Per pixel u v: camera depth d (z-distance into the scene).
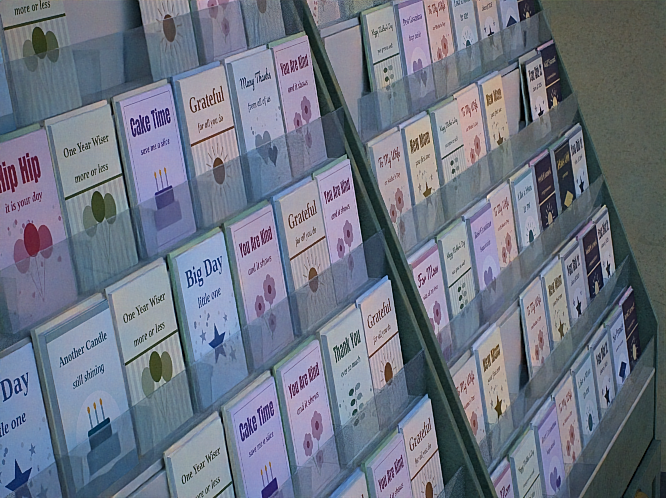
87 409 1.669
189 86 2.007
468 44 3.062
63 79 1.813
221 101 2.085
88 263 1.769
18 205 1.643
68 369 1.642
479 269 2.788
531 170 3.164
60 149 1.733
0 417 1.533
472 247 2.770
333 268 2.306
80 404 1.657
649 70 4.015
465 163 2.868
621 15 4.007
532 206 3.131
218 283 1.968
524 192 3.088
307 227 2.215
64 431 1.627
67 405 1.635
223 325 1.972
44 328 1.621
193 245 1.928
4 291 1.611
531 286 2.991
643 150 4.068
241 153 2.143
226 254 1.993
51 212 1.698
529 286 2.979
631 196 4.106
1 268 1.608
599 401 3.228
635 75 4.030
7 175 1.629
